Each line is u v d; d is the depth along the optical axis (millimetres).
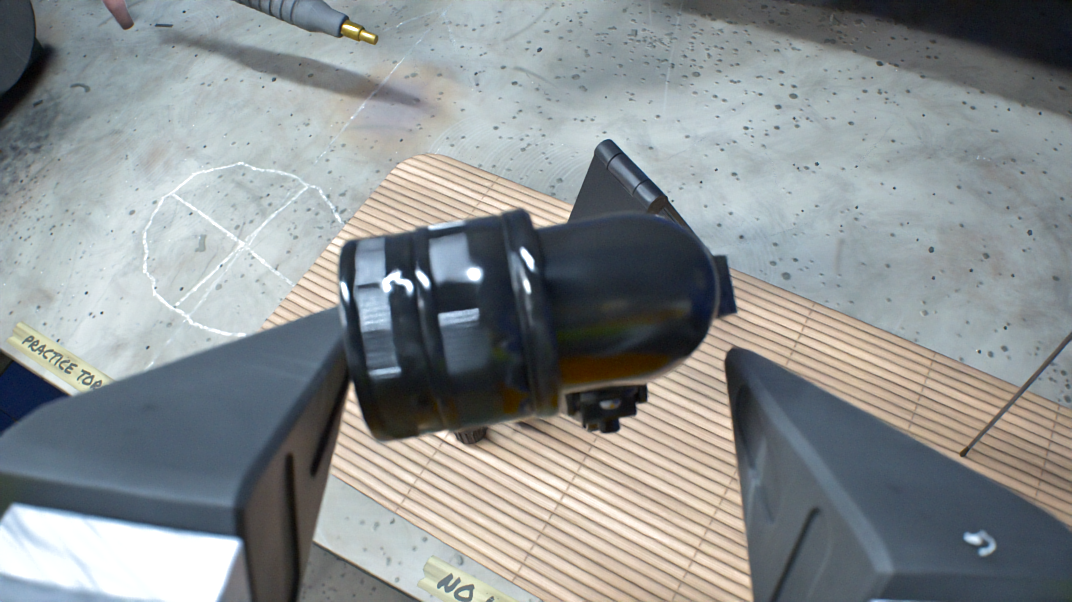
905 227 514
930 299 482
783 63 609
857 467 88
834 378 457
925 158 543
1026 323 465
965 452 415
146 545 67
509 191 561
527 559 421
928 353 458
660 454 444
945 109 567
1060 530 77
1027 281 481
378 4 705
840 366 461
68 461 69
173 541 68
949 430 431
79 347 534
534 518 433
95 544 67
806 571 88
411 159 588
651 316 98
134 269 567
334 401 111
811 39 621
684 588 403
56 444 71
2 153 659
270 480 77
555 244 101
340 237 555
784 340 474
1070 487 404
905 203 524
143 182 615
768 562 98
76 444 72
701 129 579
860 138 559
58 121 672
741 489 112
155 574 65
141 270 565
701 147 570
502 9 680
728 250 519
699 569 408
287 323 114
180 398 85
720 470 435
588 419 140
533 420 464
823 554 84
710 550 412
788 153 558
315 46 682
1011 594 71
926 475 88
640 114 594
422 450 462
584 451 451
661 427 453
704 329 101
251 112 644
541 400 99
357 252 100
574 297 97
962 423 433
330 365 102
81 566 64
